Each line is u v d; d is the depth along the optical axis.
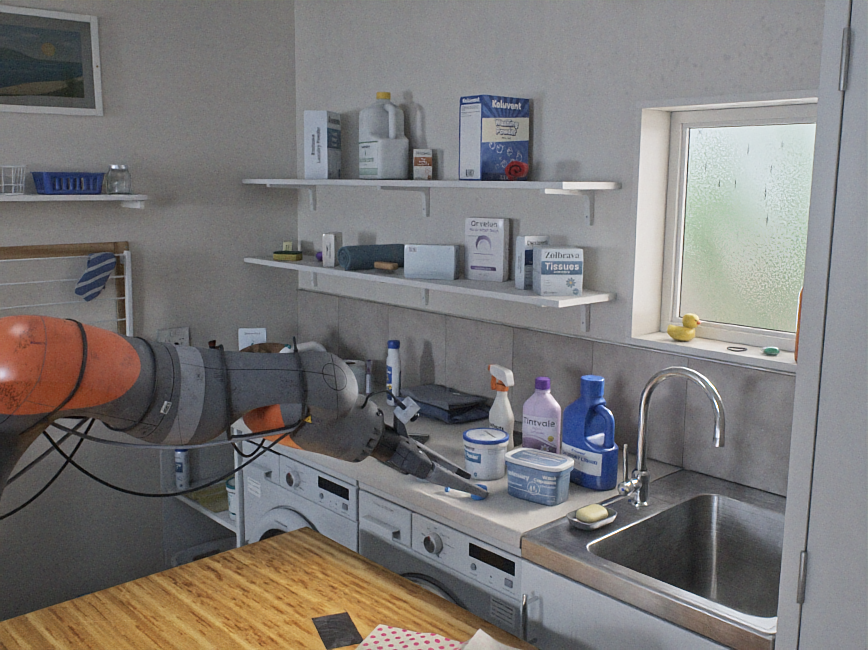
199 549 3.292
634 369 2.344
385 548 2.248
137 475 3.147
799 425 1.358
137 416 1.082
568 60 2.413
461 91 2.731
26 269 2.798
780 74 1.978
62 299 2.887
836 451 1.323
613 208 2.352
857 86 1.247
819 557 1.360
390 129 2.783
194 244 3.187
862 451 1.294
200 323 3.243
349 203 3.217
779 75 1.980
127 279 2.962
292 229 3.468
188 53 3.080
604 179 2.364
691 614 1.540
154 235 3.078
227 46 3.179
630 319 2.334
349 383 1.246
